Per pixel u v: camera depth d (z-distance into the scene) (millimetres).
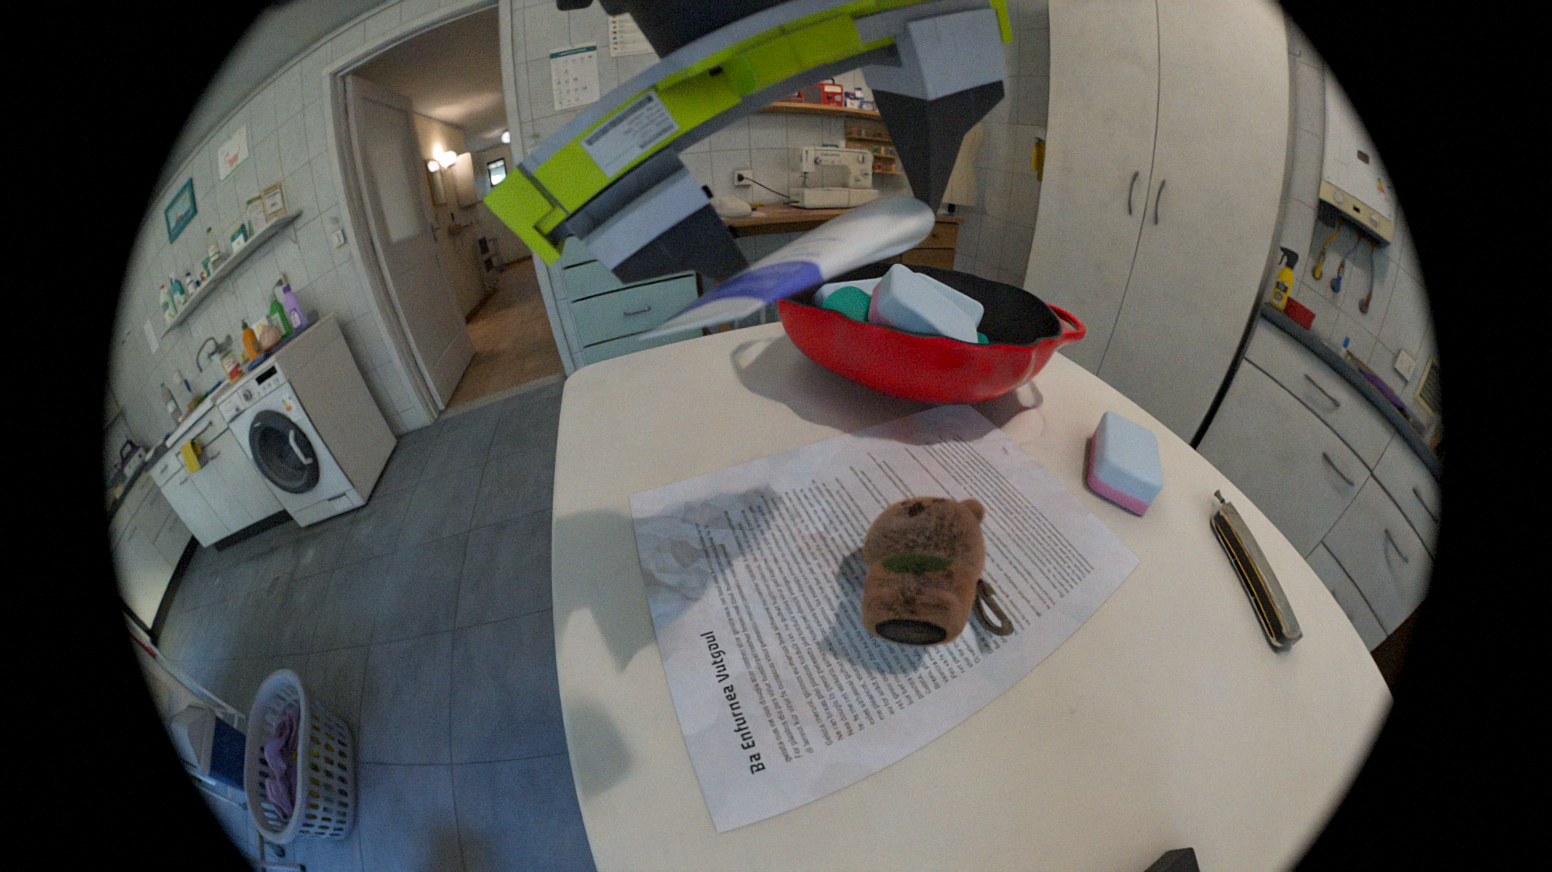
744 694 158
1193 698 106
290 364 757
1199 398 767
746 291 88
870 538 184
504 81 945
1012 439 292
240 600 610
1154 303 844
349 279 1073
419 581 949
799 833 107
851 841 103
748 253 1944
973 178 1706
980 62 76
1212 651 121
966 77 81
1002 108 1447
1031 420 312
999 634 155
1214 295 624
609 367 412
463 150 2884
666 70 69
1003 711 138
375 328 1281
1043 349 250
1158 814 68
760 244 1936
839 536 228
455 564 1021
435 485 1321
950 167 117
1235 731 76
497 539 1116
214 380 673
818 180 1813
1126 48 463
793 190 1522
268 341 732
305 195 692
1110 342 1061
